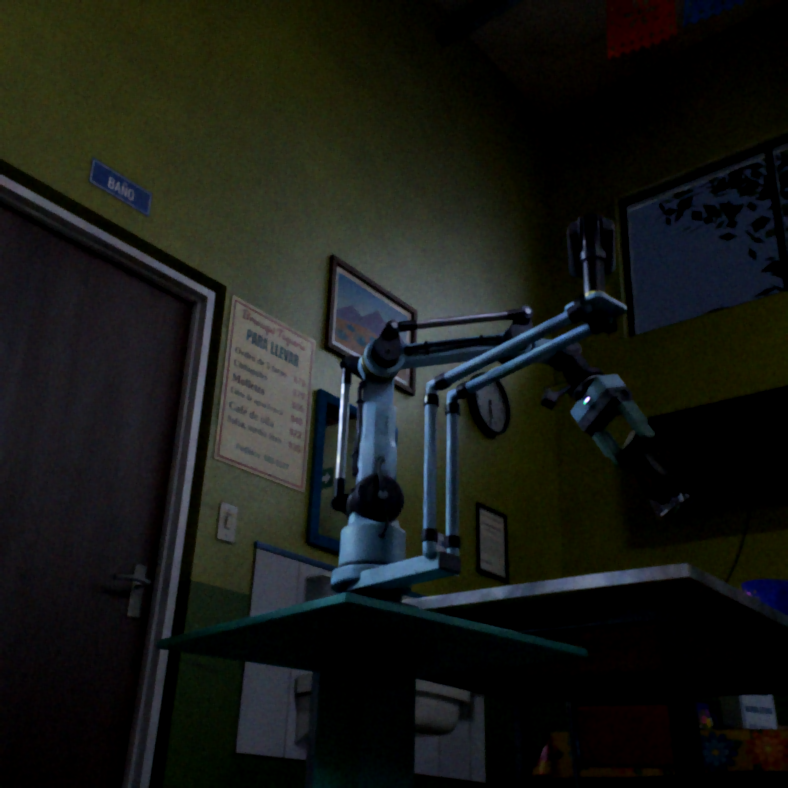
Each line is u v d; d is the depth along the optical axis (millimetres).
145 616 2820
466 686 2139
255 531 3120
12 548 2555
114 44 3166
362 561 1415
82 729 2593
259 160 3595
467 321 1622
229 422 3140
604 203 5276
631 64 5398
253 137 3600
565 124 5667
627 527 4518
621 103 5450
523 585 1535
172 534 2908
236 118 3550
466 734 3731
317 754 1352
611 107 5487
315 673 1805
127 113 3133
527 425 4734
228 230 3367
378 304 3971
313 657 1477
